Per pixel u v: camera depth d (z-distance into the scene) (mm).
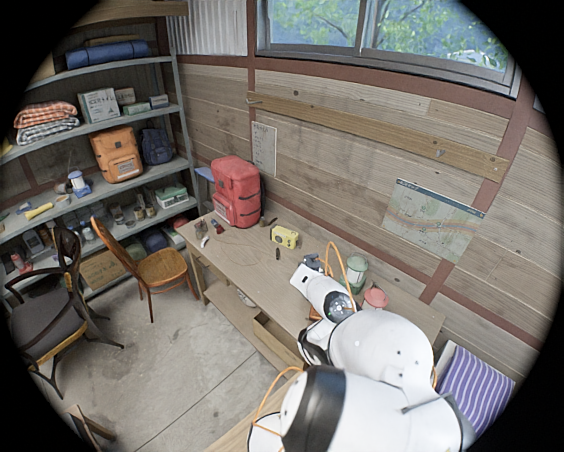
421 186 983
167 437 1316
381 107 957
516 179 729
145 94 2040
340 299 542
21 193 1647
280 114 1340
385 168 1061
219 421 1412
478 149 770
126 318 1940
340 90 1046
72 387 1463
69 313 1391
